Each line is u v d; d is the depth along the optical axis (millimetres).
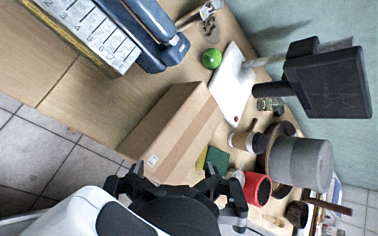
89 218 70
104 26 313
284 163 719
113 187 196
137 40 350
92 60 336
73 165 1089
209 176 239
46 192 1012
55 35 320
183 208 136
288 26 594
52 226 68
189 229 119
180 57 367
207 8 420
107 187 196
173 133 356
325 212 1188
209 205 180
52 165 1025
